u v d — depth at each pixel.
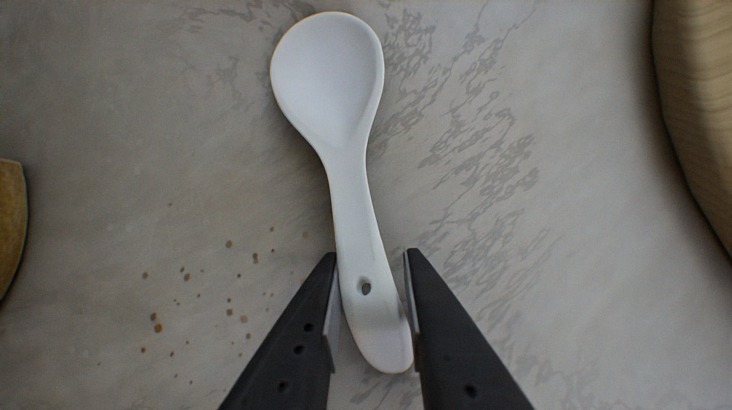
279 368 0.067
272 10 0.129
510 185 0.111
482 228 0.112
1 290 0.140
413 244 0.116
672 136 0.101
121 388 0.134
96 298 0.138
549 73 0.111
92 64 0.143
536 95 0.111
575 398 0.106
